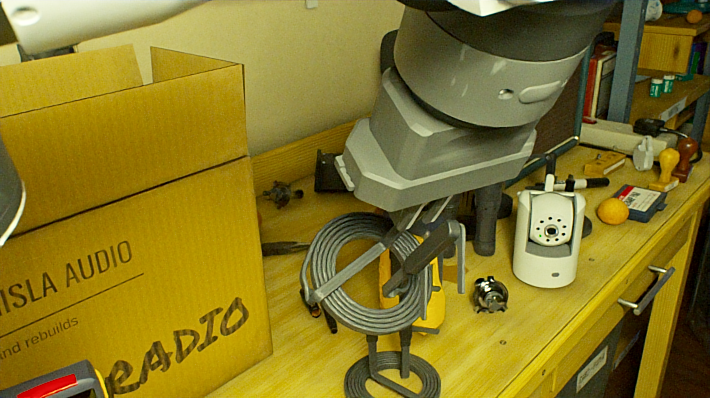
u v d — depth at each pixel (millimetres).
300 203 1043
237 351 638
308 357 673
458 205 825
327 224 464
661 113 1488
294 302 772
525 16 240
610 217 912
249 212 598
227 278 601
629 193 986
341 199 1051
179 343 579
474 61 262
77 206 469
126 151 484
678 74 1749
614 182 1070
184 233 549
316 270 442
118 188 490
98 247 492
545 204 745
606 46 1491
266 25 1036
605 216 916
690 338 2057
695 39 2530
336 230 464
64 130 442
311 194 1076
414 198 347
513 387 618
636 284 983
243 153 573
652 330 1318
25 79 591
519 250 779
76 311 493
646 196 974
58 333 487
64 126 441
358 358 668
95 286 499
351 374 632
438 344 685
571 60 267
